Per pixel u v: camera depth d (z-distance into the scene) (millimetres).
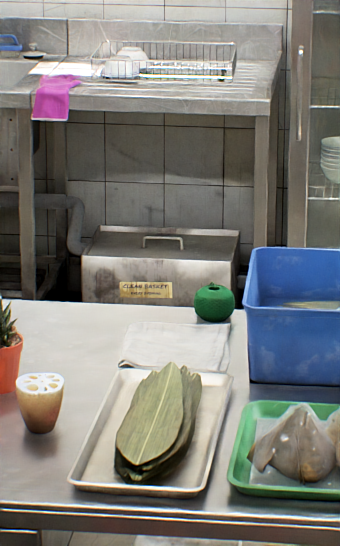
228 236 5015
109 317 2810
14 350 2450
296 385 2517
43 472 2205
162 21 5050
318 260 2767
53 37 5099
